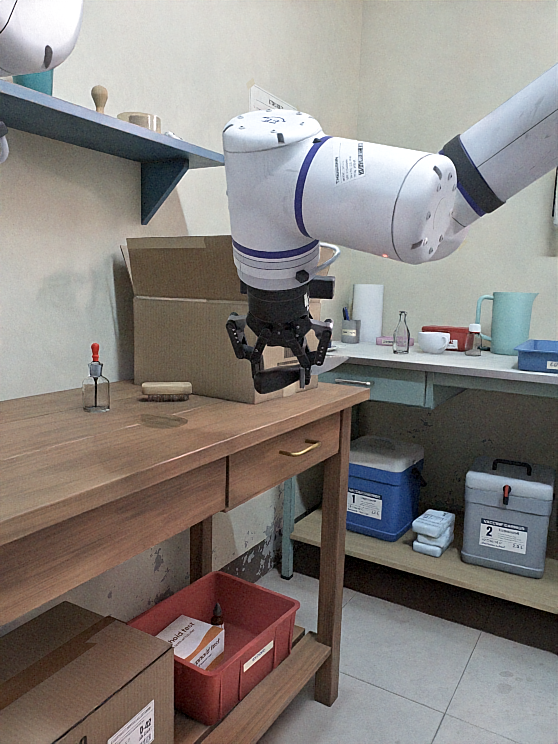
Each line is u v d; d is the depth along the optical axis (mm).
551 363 1512
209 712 1119
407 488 1973
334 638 1388
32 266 1136
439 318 2238
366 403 2436
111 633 1034
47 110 948
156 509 808
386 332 2355
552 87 556
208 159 1292
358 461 1964
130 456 770
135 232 1360
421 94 2178
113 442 834
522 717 1396
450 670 1561
